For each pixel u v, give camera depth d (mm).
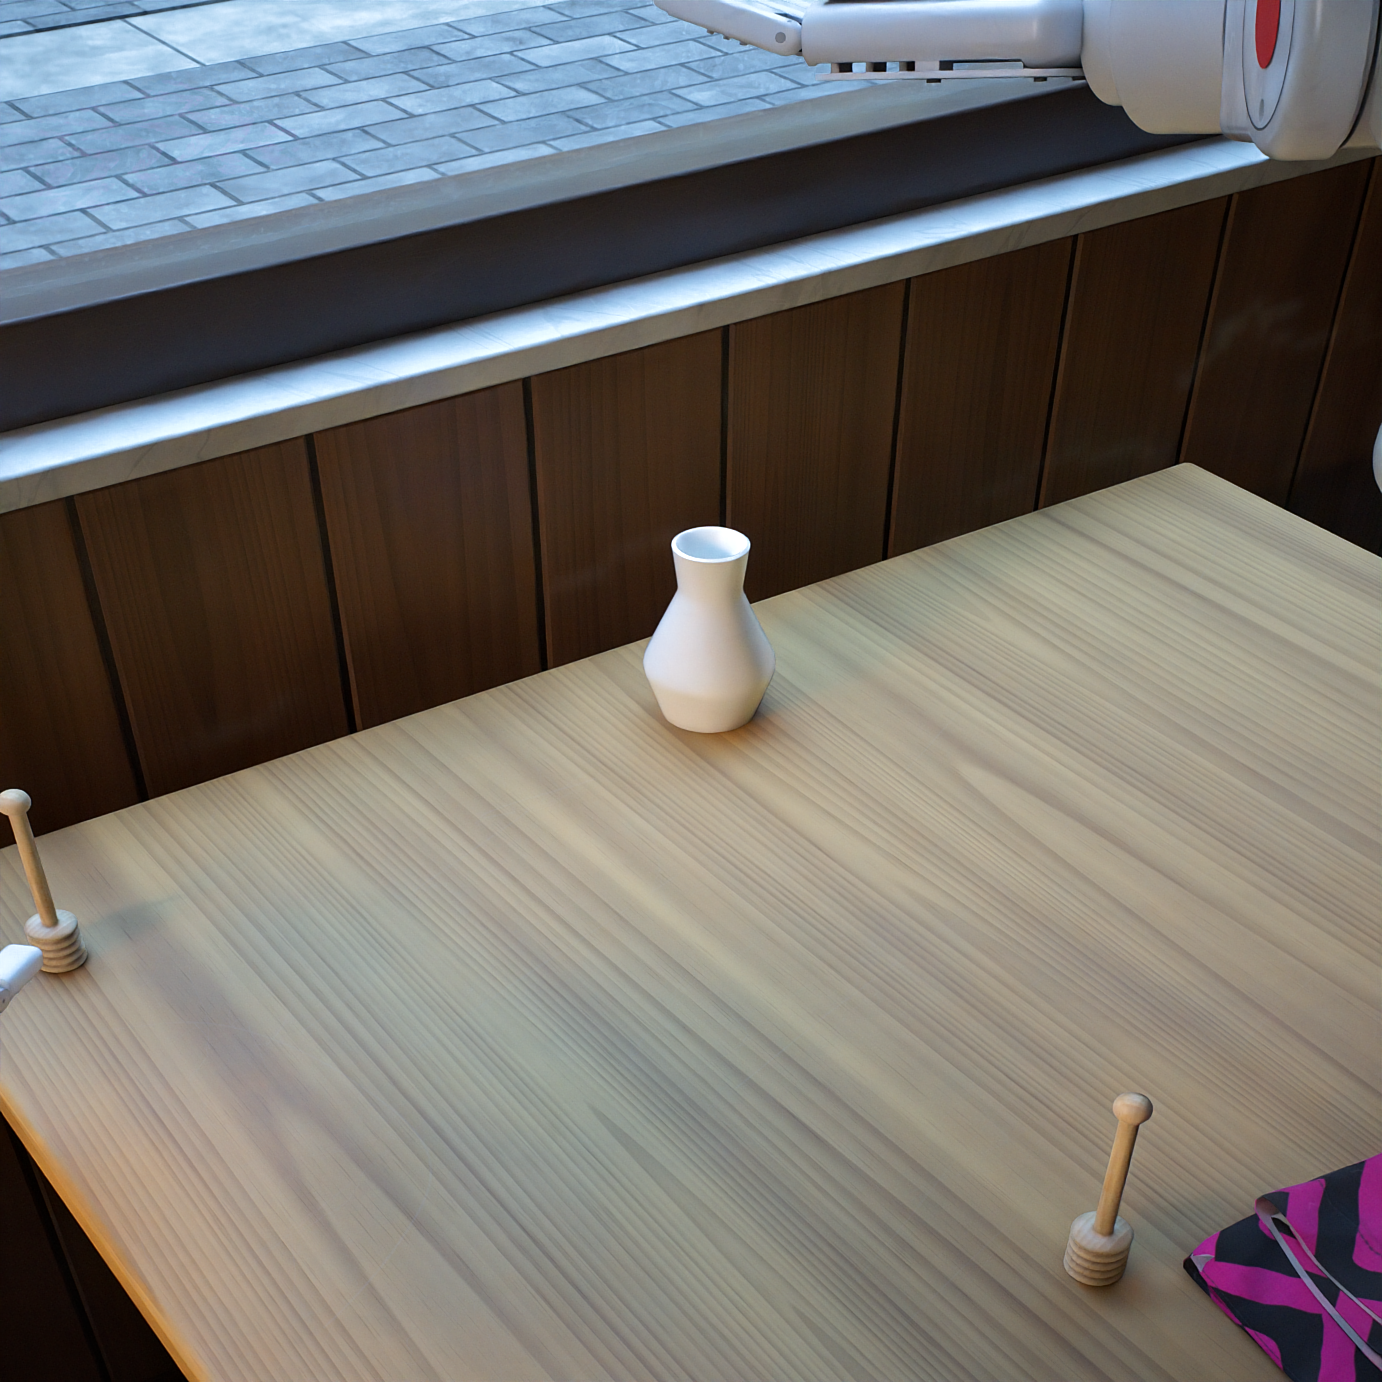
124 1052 860
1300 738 1035
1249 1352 739
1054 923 924
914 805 992
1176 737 1036
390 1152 816
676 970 900
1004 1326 749
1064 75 639
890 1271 769
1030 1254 775
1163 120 640
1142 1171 808
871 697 1064
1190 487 1237
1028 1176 806
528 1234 783
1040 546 1183
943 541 1189
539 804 993
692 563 973
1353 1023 873
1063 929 921
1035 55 635
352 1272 768
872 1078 848
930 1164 811
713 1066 853
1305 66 505
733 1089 843
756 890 942
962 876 950
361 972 899
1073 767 1016
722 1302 757
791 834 975
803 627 1116
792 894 940
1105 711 1054
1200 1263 762
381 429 1007
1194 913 929
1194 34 609
